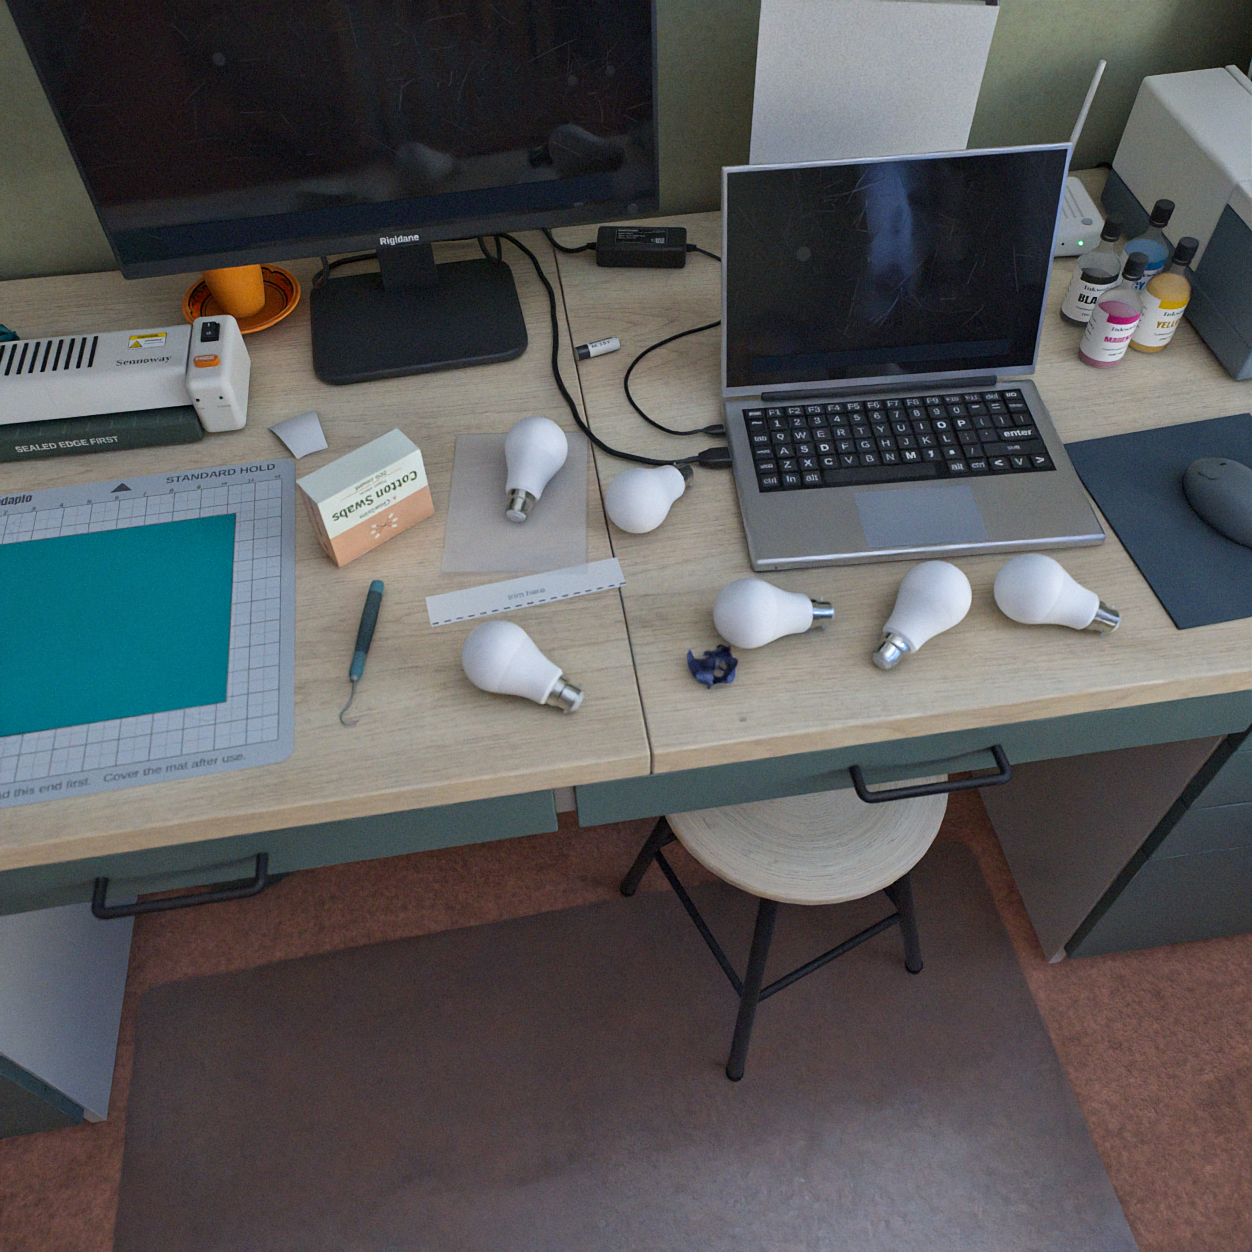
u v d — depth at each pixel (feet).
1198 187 3.792
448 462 3.599
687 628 3.166
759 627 2.983
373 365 3.832
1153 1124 4.612
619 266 4.220
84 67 3.128
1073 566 3.281
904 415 3.614
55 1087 4.302
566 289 4.154
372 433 3.689
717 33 3.980
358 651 3.098
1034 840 4.980
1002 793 5.266
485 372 3.870
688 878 5.300
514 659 2.911
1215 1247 4.345
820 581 3.264
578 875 5.319
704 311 4.058
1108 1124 4.613
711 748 2.941
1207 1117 4.626
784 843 3.740
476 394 3.800
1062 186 3.392
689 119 4.212
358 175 3.484
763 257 3.434
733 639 3.024
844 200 3.362
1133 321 3.663
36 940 4.286
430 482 3.544
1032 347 3.656
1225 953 5.043
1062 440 3.608
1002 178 3.364
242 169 3.402
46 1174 4.575
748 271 3.453
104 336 3.673
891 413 3.621
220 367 3.557
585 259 4.268
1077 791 4.502
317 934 5.165
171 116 3.259
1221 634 3.120
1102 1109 4.648
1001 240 3.462
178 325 3.712
